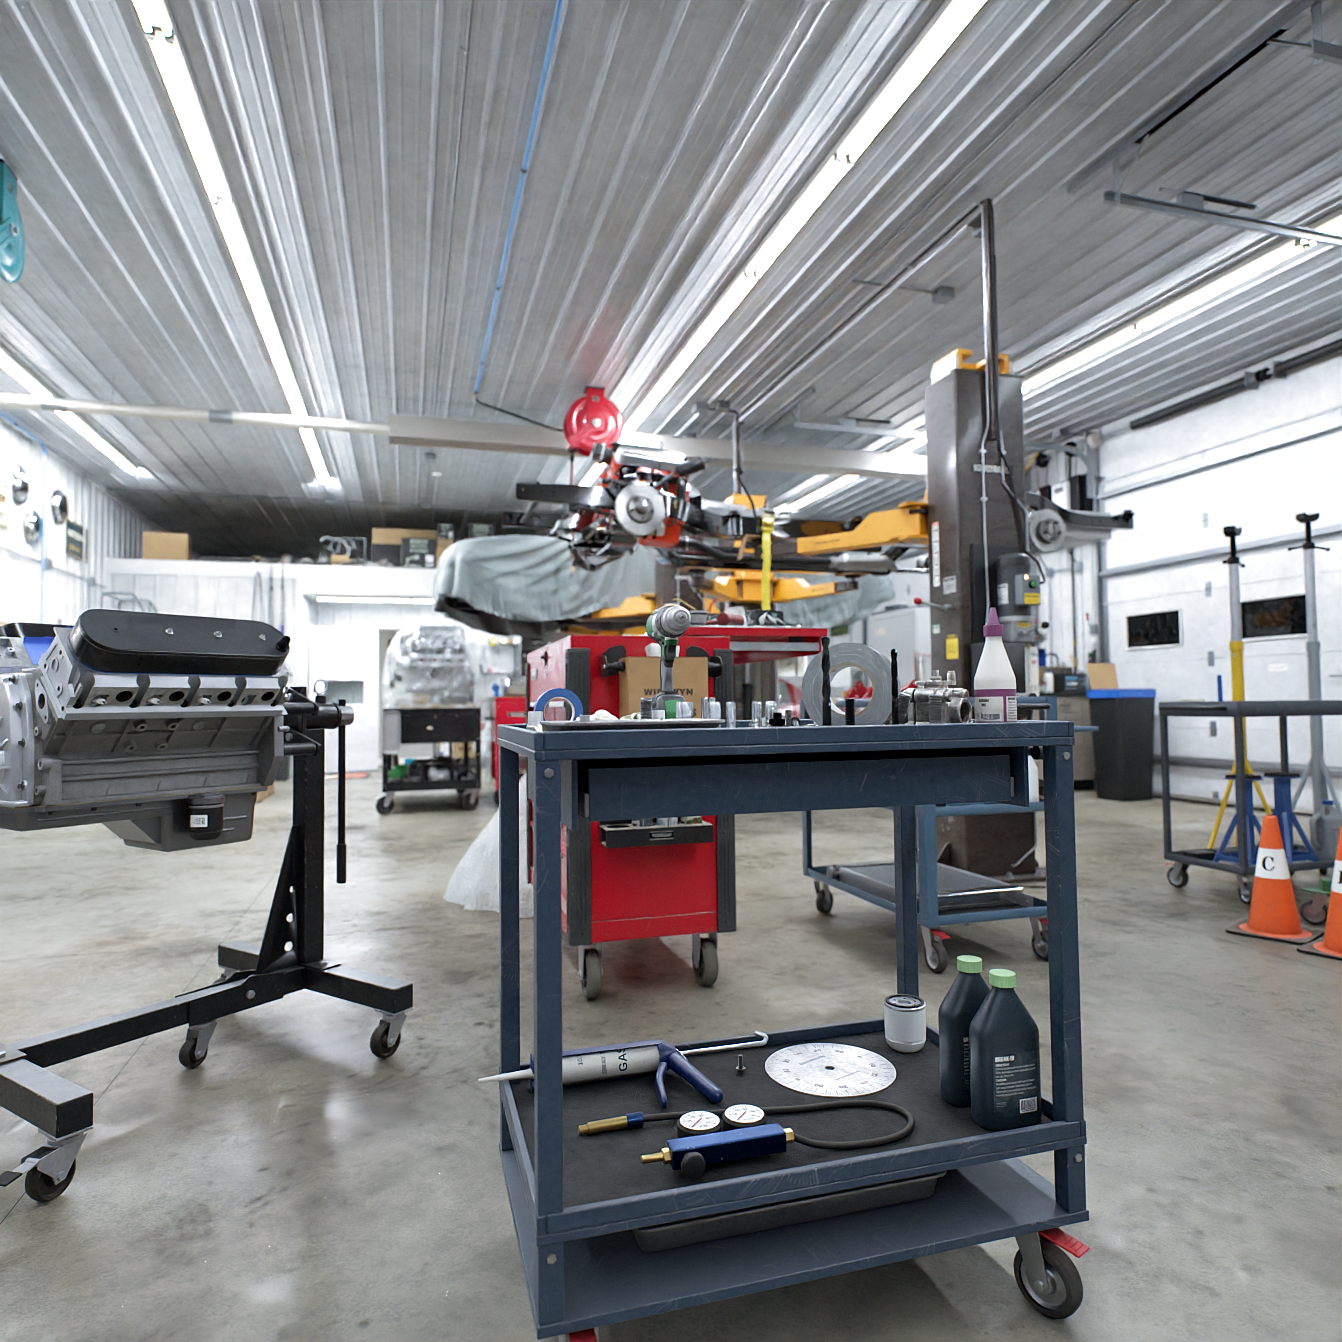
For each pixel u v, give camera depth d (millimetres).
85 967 3163
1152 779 7970
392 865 5119
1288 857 4018
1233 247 5389
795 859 5164
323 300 5952
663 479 5584
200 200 4765
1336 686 6580
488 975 3015
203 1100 2079
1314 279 5816
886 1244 1238
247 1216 1602
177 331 6417
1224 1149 1800
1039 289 5913
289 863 2524
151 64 3756
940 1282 1399
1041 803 3109
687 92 3965
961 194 4759
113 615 1929
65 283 5675
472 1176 1730
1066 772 1338
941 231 5167
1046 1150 1298
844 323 6152
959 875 3511
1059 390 7856
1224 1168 1727
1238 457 7314
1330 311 6279
